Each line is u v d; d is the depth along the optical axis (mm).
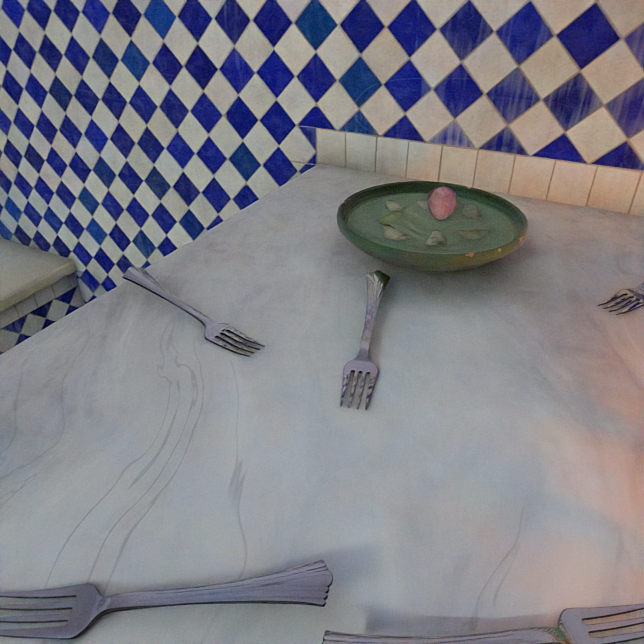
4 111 1167
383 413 394
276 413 394
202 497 334
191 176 1012
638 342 464
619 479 343
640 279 554
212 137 943
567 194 718
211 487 340
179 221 1087
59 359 449
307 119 841
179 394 412
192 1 832
